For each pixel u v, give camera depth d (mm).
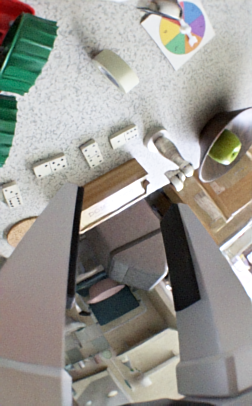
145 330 1808
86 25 170
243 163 2172
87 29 175
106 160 356
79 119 267
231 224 1779
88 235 1404
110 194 355
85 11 155
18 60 91
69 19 156
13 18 101
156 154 419
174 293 55
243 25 246
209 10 204
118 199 384
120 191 360
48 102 223
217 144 400
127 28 193
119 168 380
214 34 241
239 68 335
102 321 1773
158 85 287
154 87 287
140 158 401
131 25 192
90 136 299
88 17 163
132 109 300
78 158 319
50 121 245
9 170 262
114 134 316
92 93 246
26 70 98
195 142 462
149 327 1824
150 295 1776
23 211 335
